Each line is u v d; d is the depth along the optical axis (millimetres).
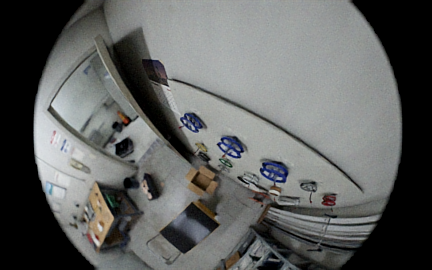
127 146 1822
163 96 700
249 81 266
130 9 147
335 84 115
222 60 258
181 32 229
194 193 1633
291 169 397
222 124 461
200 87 404
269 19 112
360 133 103
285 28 110
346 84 92
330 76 115
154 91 739
